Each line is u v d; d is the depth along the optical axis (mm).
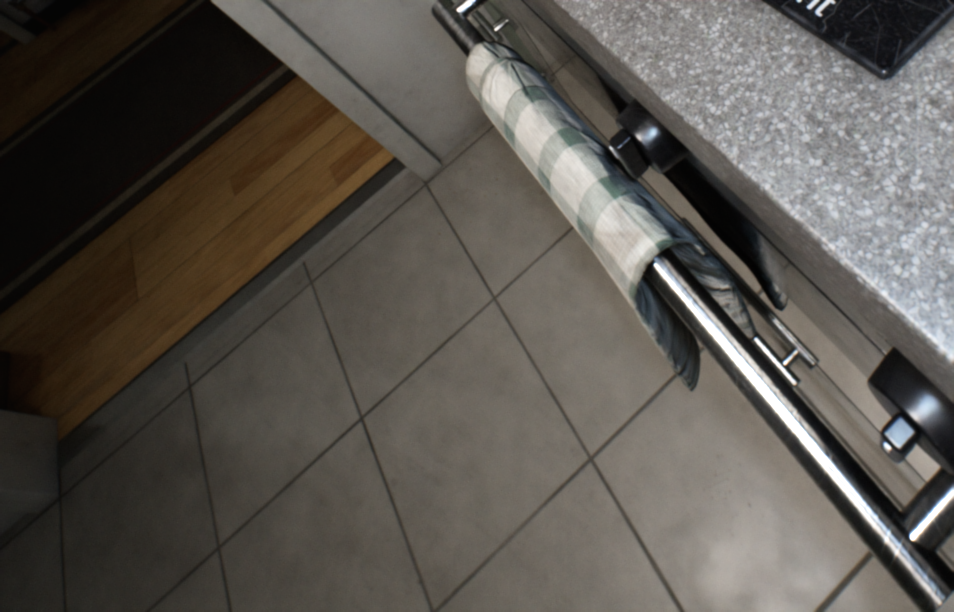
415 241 1304
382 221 1361
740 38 249
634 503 915
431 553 968
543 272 1169
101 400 1346
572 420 1008
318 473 1099
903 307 178
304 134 1599
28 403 1410
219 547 1084
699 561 852
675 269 382
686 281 376
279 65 1787
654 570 863
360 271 1308
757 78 236
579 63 487
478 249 1243
